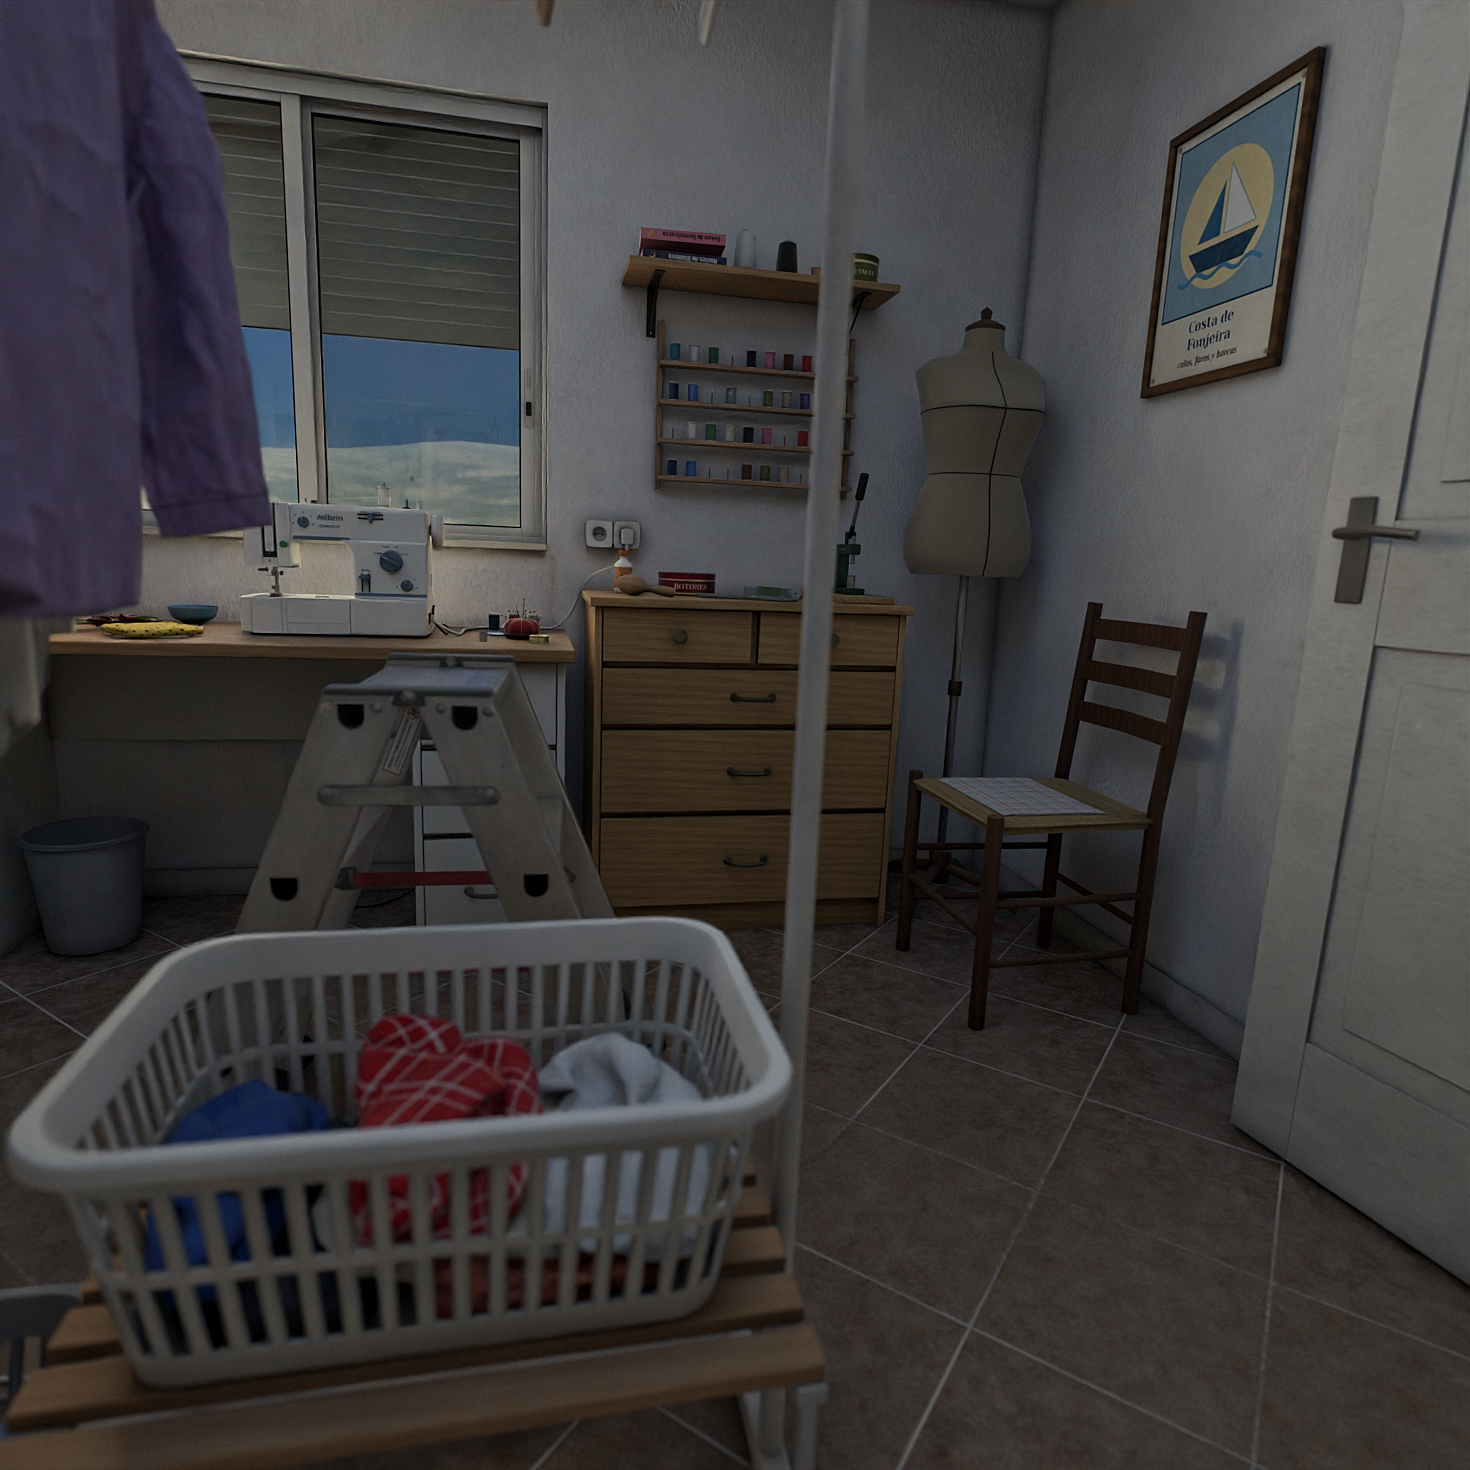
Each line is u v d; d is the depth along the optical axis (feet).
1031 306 8.666
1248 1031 5.234
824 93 8.043
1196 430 6.526
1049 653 8.372
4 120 1.846
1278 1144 5.075
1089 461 7.772
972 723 9.506
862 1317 3.901
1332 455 5.421
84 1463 2.020
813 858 2.717
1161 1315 3.977
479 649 6.437
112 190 2.339
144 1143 4.828
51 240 2.040
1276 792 5.830
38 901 6.847
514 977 3.179
